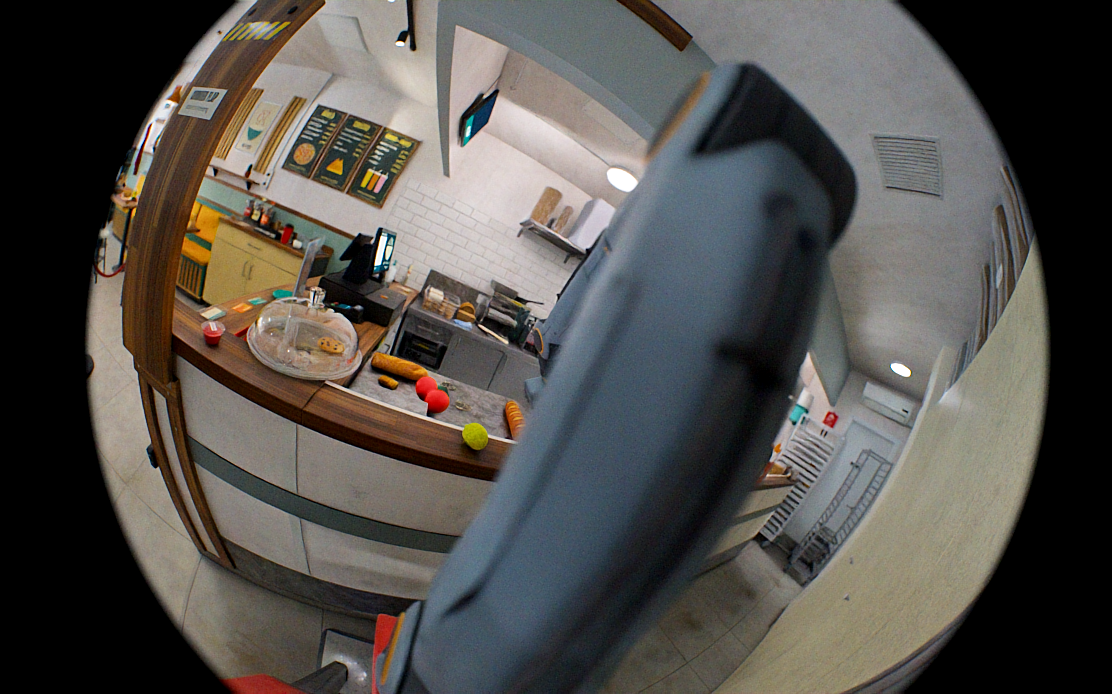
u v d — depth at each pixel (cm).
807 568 190.0
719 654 90.0
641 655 88.8
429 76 135.7
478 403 113.1
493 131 210.9
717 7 36.9
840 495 202.3
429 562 58.2
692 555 6.7
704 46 59.0
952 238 35.9
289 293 83.4
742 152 7.4
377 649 13.4
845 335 205.6
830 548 193.0
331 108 140.6
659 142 10.6
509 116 176.9
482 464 52.5
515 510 8.0
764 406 6.2
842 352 215.4
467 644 6.5
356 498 45.0
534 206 238.6
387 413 49.8
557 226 248.7
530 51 50.9
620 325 8.2
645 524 5.8
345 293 105.8
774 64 48.7
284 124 121.0
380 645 14.0
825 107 50.6
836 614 39.3
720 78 7.0
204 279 106.0
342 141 162.9
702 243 7.5
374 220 207.7
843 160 7.1
